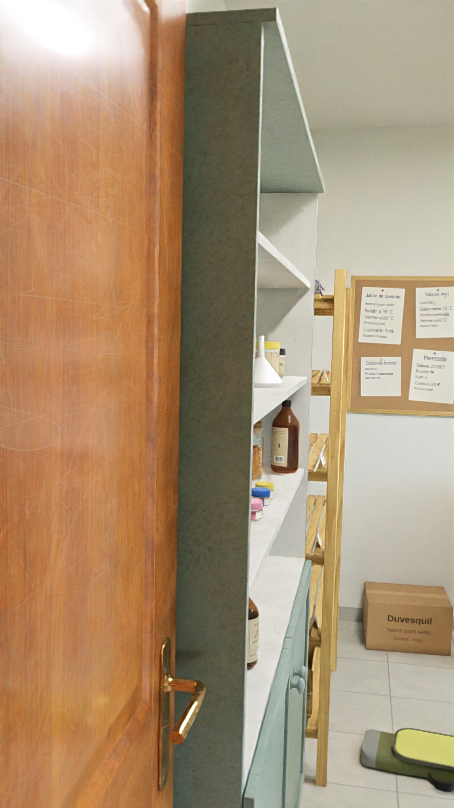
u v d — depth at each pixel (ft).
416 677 10.634
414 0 7.367
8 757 1.828
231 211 3.336
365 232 12.031
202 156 3.337
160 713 3.211
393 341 12.074
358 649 11.541
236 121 3.293
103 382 2.387
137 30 2.578
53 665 2.081
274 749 4.726
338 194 12.054
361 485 12.443
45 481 1.976
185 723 2.900
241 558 3.486
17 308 1.776
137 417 2.765
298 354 7.205
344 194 12.036
